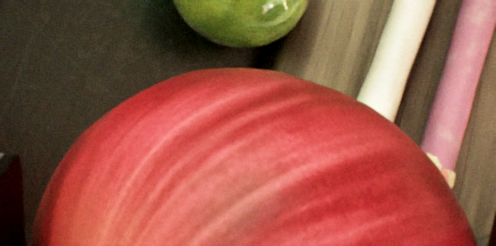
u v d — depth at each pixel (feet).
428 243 0.339
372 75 1.114
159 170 0.339
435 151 1.126
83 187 0.362
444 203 0.361
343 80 1.136
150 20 1.111
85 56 1.076
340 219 0.325
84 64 1.074
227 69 0.408
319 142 0.345
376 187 0.339
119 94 1.089
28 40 1.049
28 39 1.050
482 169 1.211
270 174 0.329
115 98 1.086
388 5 1.172
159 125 0.358
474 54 1.153
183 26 1.128
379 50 1.127
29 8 1.053
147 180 0.339
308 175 0.331
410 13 1.121
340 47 1.138
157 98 0.383
